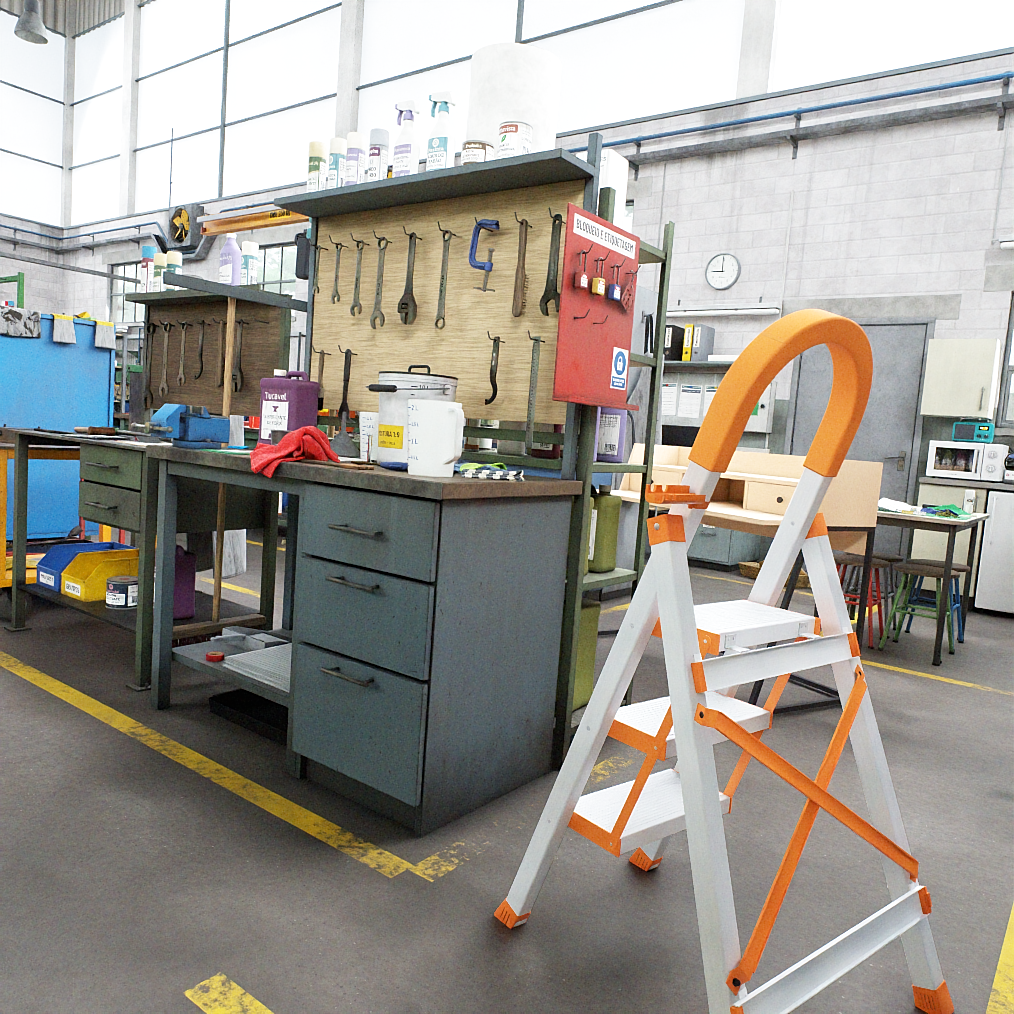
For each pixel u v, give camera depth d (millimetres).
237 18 11591
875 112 6463
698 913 1220
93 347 5138
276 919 1636
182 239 12300
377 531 2006
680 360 7439
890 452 6471
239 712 2610
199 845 1891
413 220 2720
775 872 1963
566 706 2448
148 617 2883
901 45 6455
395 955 1552
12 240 13813
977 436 5908
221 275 3333
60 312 14727
